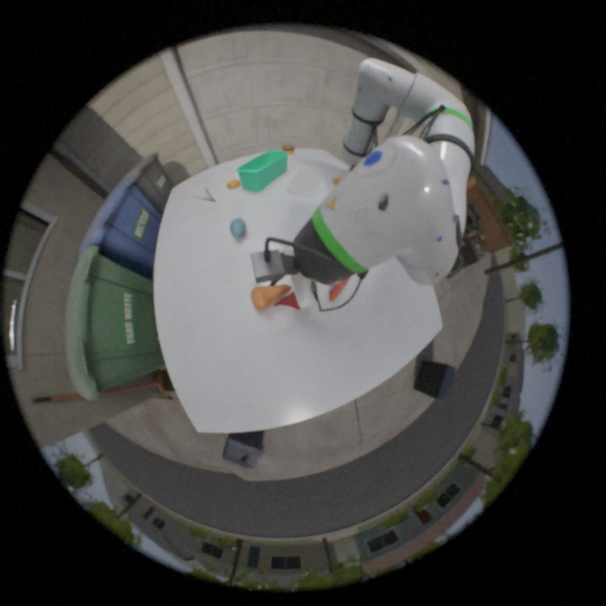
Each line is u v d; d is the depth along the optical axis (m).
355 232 0.090
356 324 0.368
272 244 0.402
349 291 0.382
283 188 0.447
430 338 0.356
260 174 0.357
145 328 0.424
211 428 0.314
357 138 0.159
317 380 0.346
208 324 0.368
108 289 0.223
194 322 0.369
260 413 0.330
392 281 0.388
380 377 0.343
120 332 0.265
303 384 0.345
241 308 0.375
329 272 0.144
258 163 0.393
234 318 0.371
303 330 0.367
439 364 0.719
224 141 0.621
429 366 0.848
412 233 0.061
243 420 0.325
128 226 0.302
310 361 0.355
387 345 0.358
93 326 0.135
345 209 0.083
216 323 0.369
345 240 0.101
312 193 0.443
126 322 0.309
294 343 0.362
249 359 0.355
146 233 0.462
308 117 0.467
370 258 0.104
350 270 0.132
